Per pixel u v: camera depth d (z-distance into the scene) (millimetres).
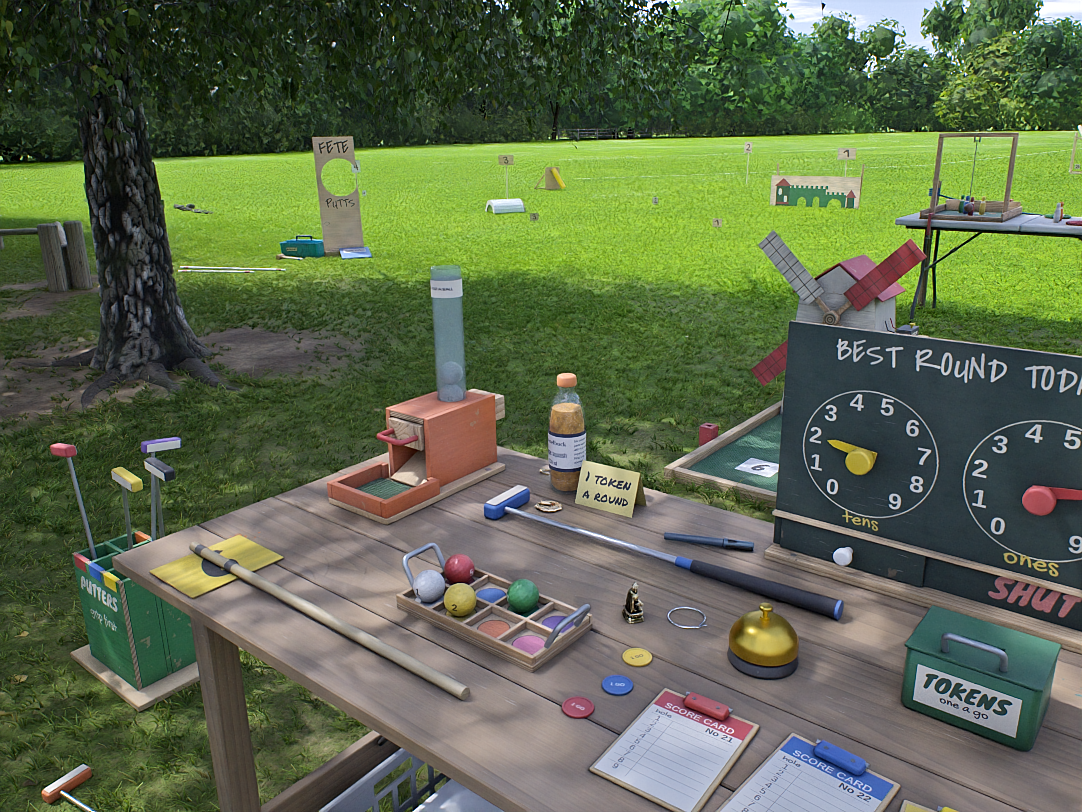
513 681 1009
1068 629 1064
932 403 1102
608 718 940
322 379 4883
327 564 1286
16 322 6537
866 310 3729
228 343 5762
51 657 2320
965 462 1095
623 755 876
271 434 4007
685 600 1171
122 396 4632
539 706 962
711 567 1214
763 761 873
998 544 1094
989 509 1090
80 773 1859
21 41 3112
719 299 6924
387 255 9709
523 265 8825
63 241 8598
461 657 1054
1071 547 1042
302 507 1484
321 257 9646
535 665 1022
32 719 2074
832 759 856
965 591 1135
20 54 3090
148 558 1314
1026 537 1071
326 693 1005
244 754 1385
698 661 1037
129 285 5070
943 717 921
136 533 2309
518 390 4612
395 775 1873
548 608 1128
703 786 833
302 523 1423
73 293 7705
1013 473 1062
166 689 2148
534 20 3587
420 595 1143
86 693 2167
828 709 948
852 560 1214
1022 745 875
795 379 1211
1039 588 1076
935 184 5761
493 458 1629
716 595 1182
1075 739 896
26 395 4681
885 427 1148
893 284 3874
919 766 864
